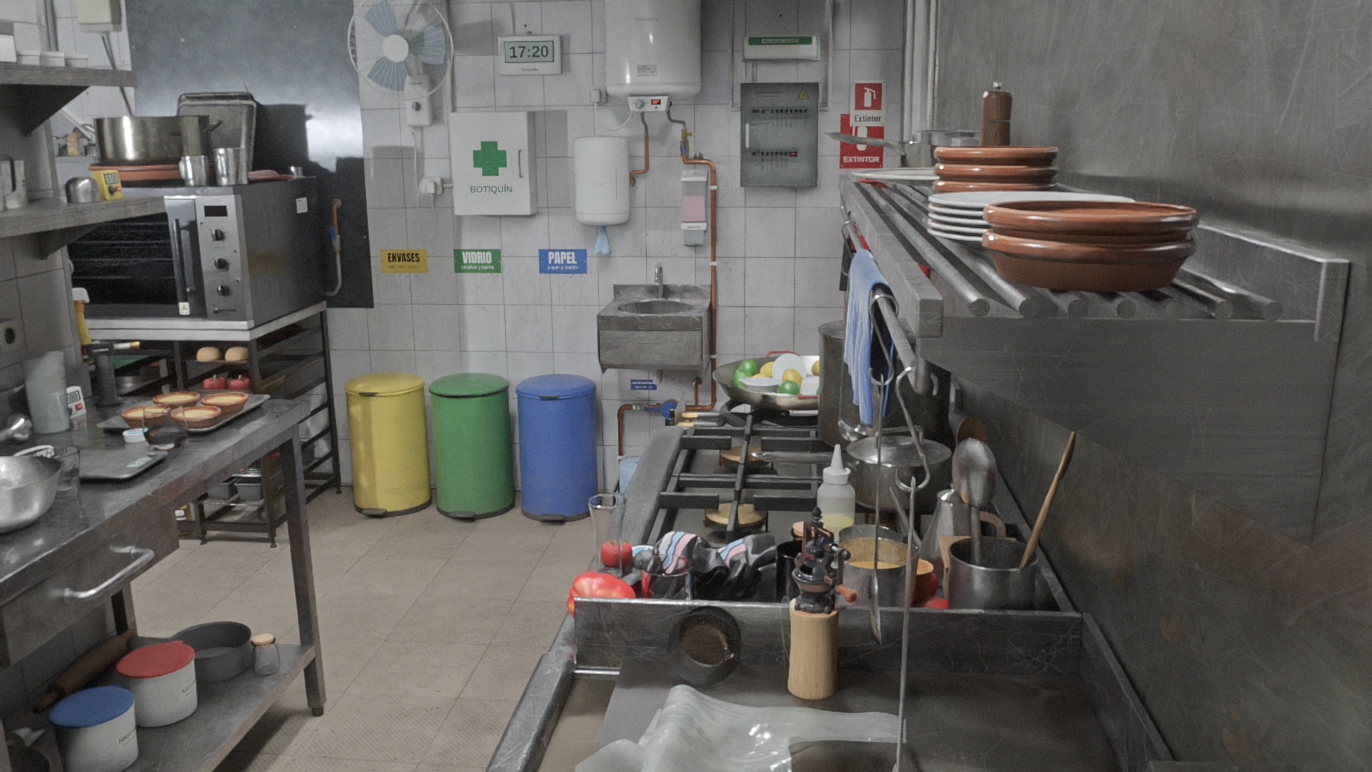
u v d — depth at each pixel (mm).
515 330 4624
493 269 4567
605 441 4702
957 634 1417
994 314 2165
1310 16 811
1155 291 809
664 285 4489
